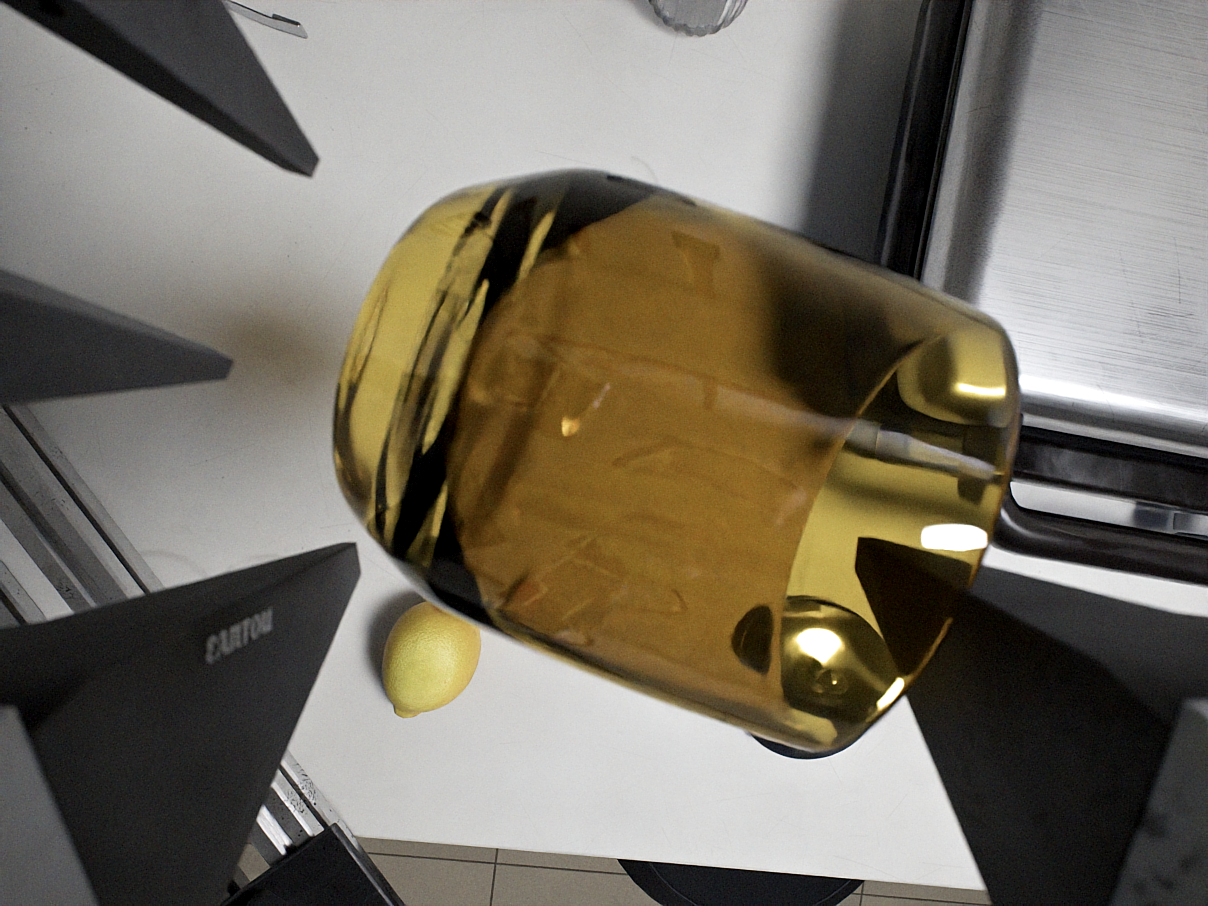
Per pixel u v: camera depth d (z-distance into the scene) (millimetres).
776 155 395
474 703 397
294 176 380
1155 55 284
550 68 386
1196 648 56
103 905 56
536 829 402
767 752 408
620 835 405
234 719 75
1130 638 59
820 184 397
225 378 76
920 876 417
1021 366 286
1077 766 56
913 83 356
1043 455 363
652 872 672
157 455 381
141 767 60
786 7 392
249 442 384
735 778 408
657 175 391
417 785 397
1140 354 289
